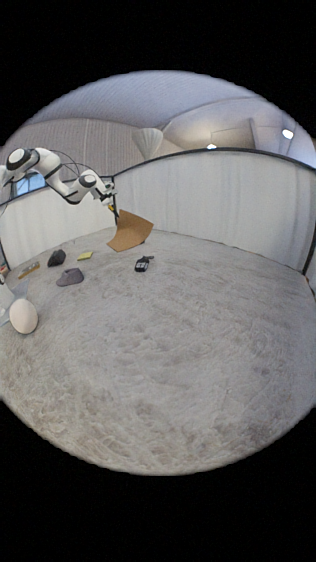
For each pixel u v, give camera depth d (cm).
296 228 36.7
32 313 20.3
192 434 6.6
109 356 19.4
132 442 5.2
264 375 12.4
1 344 10.5
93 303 31.8
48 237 81.8
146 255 58.0
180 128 170.2
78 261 56.6
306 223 30.0
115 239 76.6
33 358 13.6
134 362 18.8
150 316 28.5
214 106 64.4
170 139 225.7
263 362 14.9
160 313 29.3
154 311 29.8
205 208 68.8
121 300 33.2
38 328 21.3
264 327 21.9
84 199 96.8
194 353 20.1
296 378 7.8
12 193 62.6
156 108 90.5
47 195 65.6
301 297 26.6
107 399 11.9
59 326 23.6
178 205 79.8
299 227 35.1
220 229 69.7
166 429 7.9
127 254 60.0
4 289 22.6
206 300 32.2
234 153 39.1
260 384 11.2
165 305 31.5
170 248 64.7
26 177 70.3
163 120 134.9
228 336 22.2
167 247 66.0
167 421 9.2
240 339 20.9
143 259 49.5
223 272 43.8
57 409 6.6
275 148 143.9
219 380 14.6
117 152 166.0
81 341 21.3
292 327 18.9
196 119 127.1
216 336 22.7
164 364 18.6
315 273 27.0
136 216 63.0
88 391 12.4
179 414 10.3
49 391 9.1
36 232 71.2
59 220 86.3
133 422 8.8
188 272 44.5
